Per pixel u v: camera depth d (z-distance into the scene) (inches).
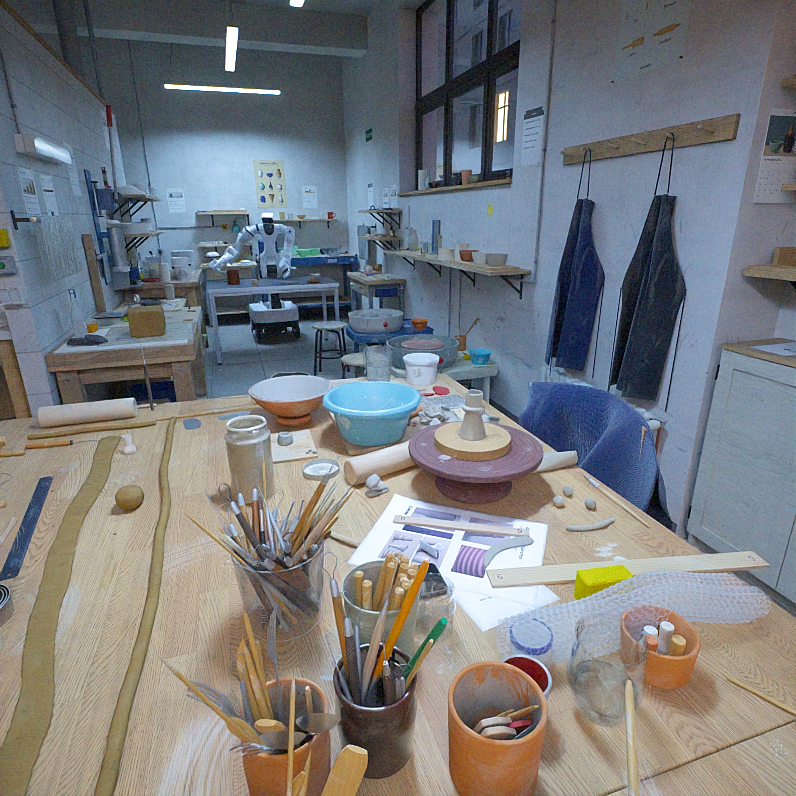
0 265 85.99
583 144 100.13
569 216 107.81
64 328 108.37
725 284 76.02
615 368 95.79
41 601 32.12
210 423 60.18
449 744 21.57
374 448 52.27
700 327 80.57
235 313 271.40
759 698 25.46
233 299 289.81
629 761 15.50
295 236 289.51
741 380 75.41
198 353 143.68
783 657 27.78
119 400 61.20
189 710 25.19
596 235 100.67
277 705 21.99
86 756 23.09
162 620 30.84
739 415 76.33
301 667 27.51
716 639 29.00
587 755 22.88
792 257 76.03
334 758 22.88
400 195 203.03
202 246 268.90
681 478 87.39
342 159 284.60
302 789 16.05
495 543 37.63
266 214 222.61
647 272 86.37
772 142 70.55
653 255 83.39
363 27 221.74
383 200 227.72
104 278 148.82
